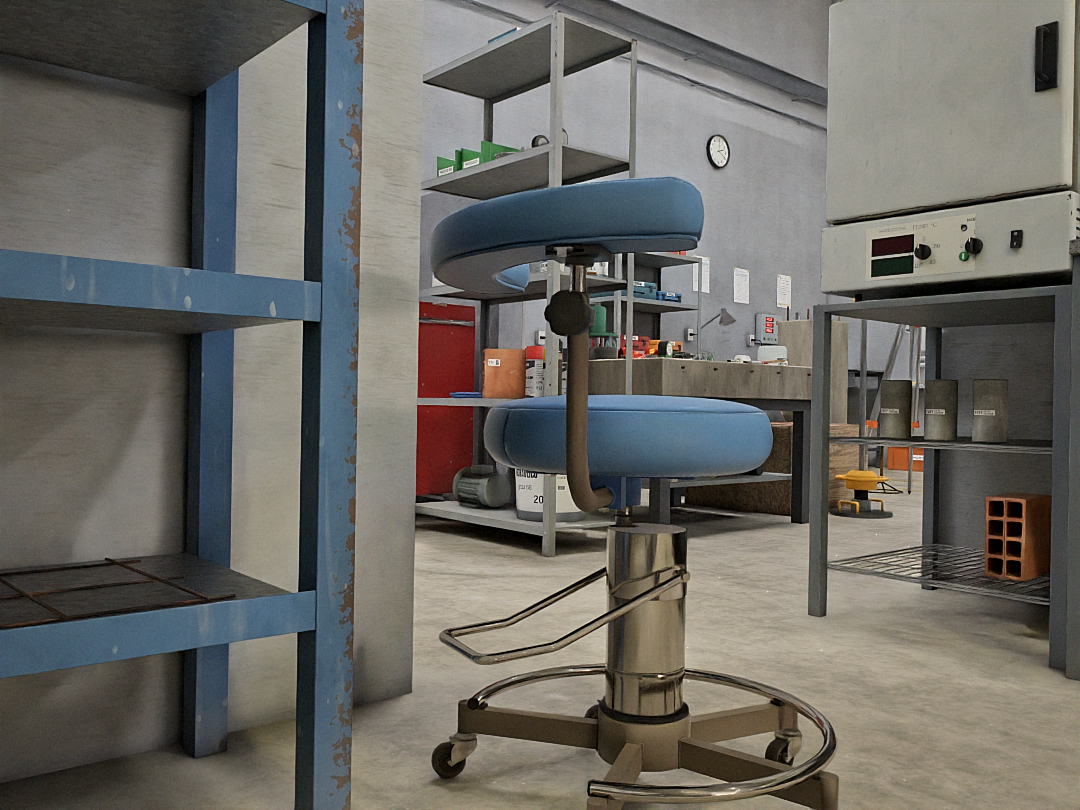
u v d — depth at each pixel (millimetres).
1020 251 2020
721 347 7987
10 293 880
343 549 1107
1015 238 2023
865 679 1839
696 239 969
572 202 982
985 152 2075
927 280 2179
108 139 1359
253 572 1509
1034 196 2002
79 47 1216
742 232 8156
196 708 1377
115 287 940
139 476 1392
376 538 1656
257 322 1162
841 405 5501
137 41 1192
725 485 4859
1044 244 1982
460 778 1322
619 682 1214
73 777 1302
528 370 3490
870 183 2288
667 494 3678
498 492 3763
